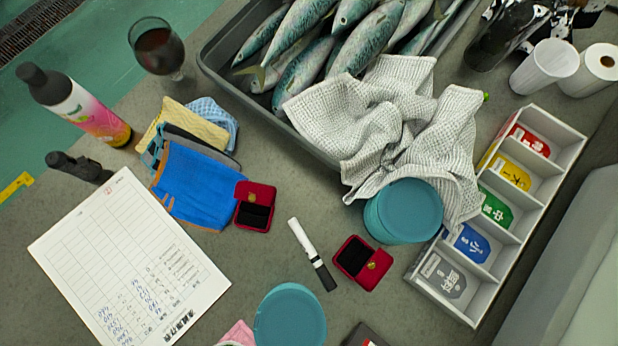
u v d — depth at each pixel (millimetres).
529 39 634
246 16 597
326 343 500
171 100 559
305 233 545
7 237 535
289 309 419
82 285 512
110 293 510
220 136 546
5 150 1461
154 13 1673
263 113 522
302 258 534
